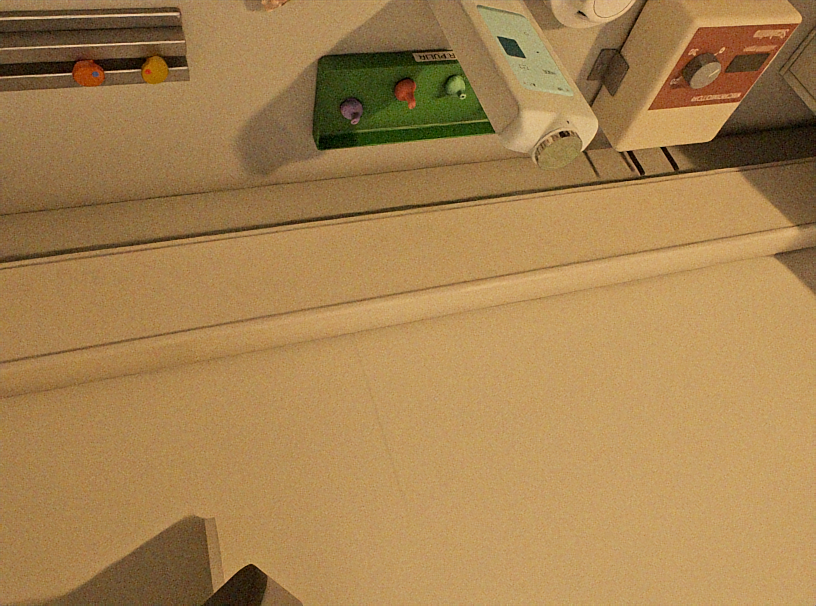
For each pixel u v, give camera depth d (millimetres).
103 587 502
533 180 806
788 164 857
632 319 737
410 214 691
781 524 636
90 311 566
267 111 639
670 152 884
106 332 559
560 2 601
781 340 761
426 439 615
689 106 716
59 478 537
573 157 504
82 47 499
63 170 622
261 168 701
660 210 767
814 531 638
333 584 533
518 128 478
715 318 760
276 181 725
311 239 651
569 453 634
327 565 540
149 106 592
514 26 541
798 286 813
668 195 783
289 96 632
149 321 572
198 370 609
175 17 521
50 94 552
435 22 613
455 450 614
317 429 600
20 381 544
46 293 568
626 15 680
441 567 556
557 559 577
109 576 506
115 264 595
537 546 580
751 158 910
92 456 551
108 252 601
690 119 738
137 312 574
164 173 665
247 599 64
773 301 792
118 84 535
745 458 668
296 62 602
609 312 736
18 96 544
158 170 659
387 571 546
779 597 597
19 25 488
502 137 492
